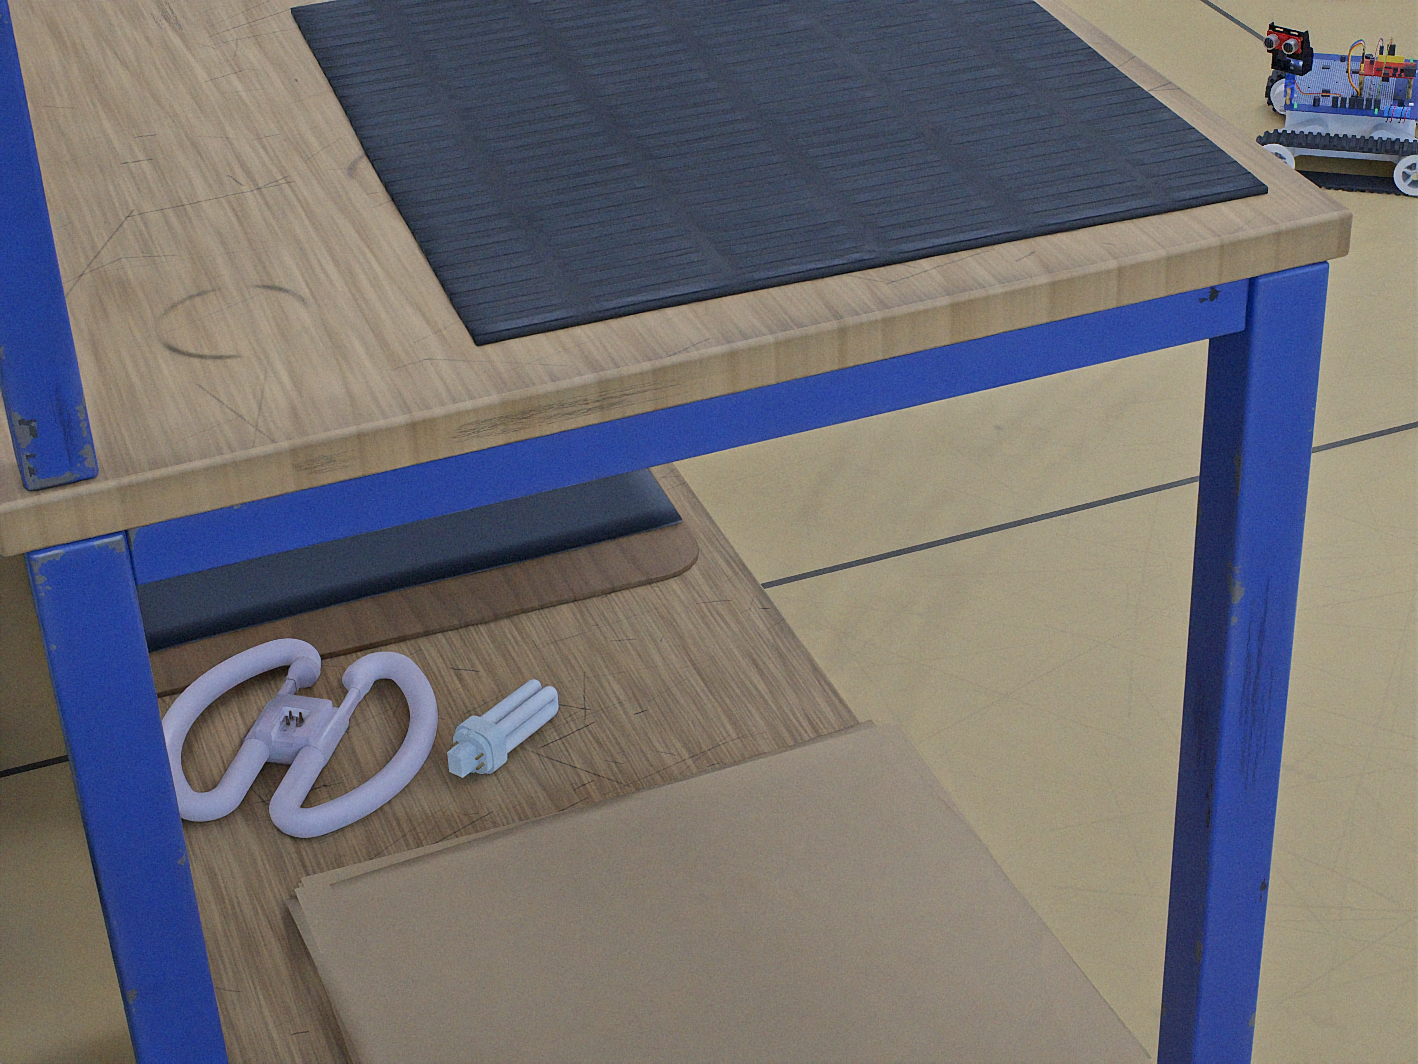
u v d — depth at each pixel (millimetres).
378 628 2022
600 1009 1632
